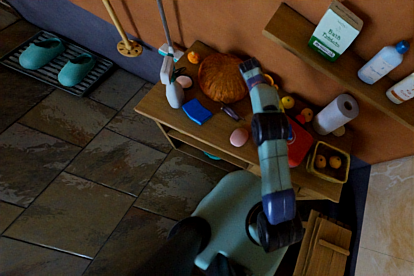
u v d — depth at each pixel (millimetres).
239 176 511
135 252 1128
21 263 951
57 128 1161
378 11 552
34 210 1022
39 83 1192
